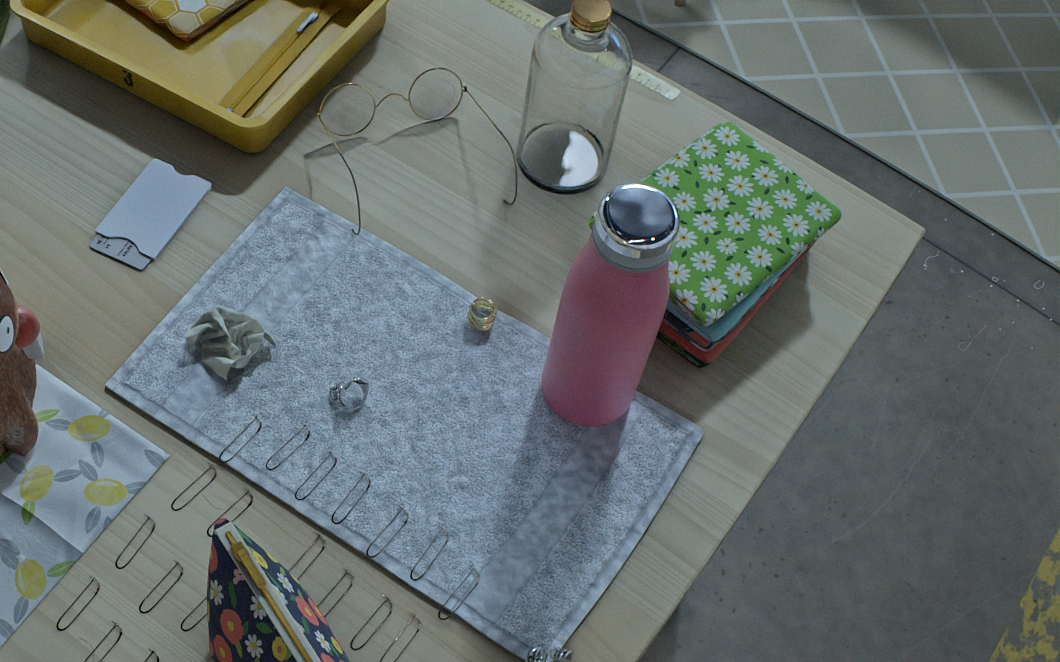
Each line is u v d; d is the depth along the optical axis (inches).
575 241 42.38
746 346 40.19
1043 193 80.29
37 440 40.19
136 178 44.68
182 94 43.99
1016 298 76.86
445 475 38.65
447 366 40.33
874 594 68.75
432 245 42.63
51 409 40.66
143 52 47.23
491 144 44.45
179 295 42.34
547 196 43.29
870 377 74.93
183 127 45.61
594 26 37.54
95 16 48.28
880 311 76.99
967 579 68.69
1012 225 79.21
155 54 47.14
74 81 47.00
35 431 39.39
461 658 36.23
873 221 42.13
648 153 43.92
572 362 36.43
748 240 38.65
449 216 43.13
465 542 37.64
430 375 40.23
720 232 38.84
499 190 43.51
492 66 46.12
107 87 46.74
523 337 40.64
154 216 43.68
